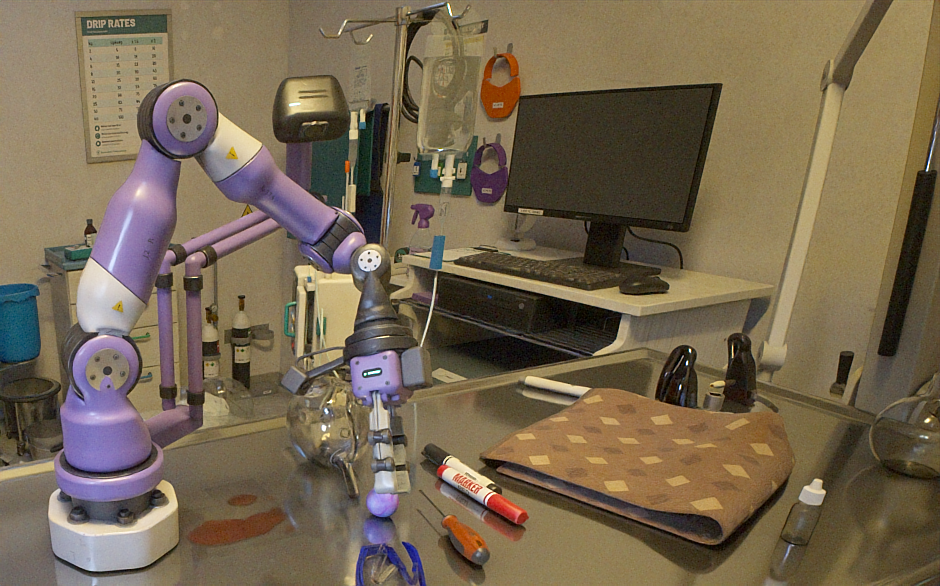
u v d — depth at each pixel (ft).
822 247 4.622
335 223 2.140
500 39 6.902
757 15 4.672
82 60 9.852
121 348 2.115
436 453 2.845
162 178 1.964
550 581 2.098
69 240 10.918
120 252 2.008
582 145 5.375
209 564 2.336
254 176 1.995
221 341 12.448
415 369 2.016
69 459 2.312
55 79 9.887
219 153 1.955
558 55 6.318
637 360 3.865
